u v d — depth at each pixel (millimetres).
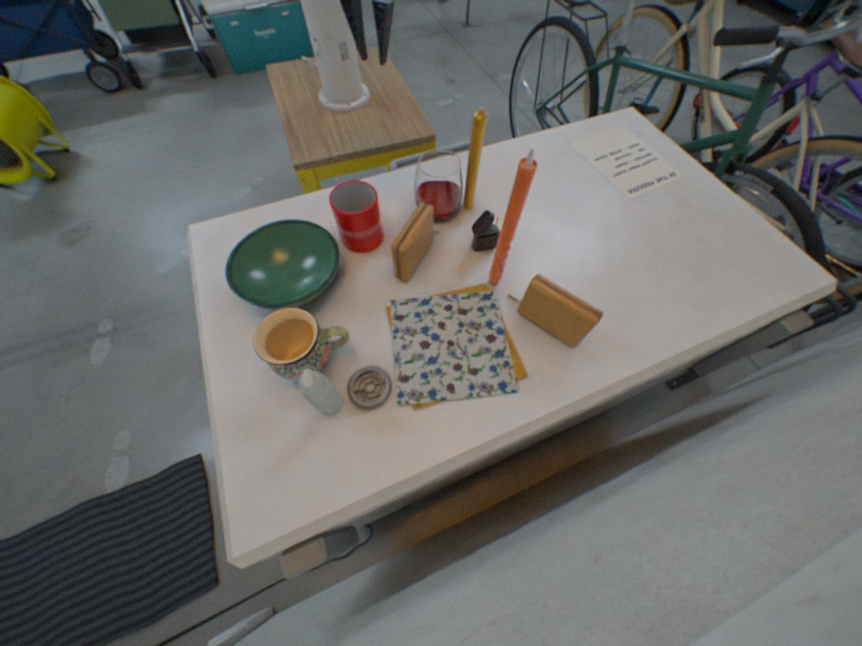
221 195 1877
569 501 590
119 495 1177
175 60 2524
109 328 1486
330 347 493
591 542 331
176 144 2074
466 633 262
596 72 1385
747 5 3135
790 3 2816
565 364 520
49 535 1122
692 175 729
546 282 484
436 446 461
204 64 2302
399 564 829
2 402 1329
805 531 185
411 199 681
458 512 1179
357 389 497
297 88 867
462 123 2221
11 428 1284
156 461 1239
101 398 1343
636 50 2710
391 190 692
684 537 247
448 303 563
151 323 1501
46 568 1081
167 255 1678
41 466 1225
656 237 644
